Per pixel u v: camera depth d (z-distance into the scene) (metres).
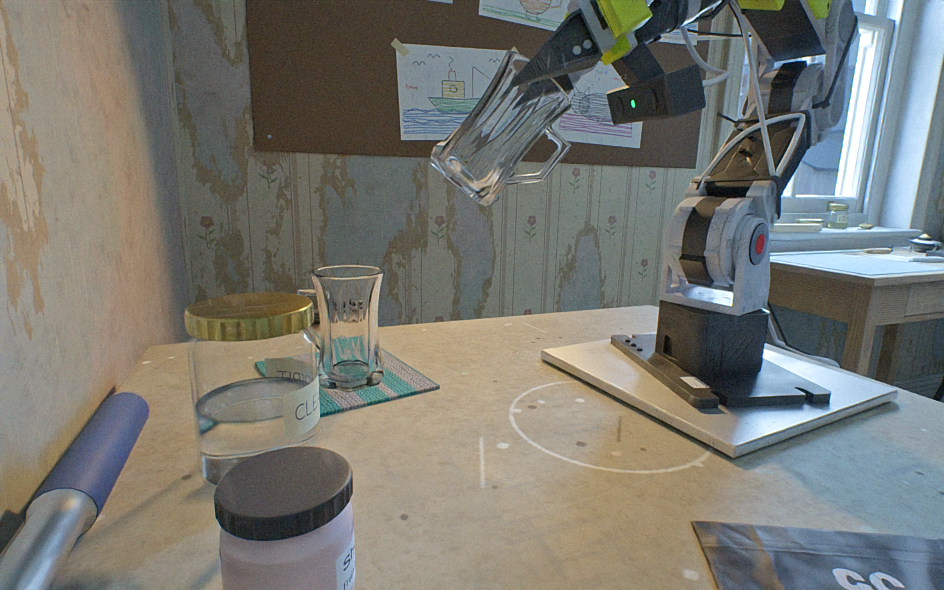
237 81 1.085
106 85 0.590
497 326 0.689
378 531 0.282
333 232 1.220
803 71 0.517
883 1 1.983
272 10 1.078
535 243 1.429
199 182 1.097
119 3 0.665
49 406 0.397
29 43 0.400
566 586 0.246
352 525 0.233
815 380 0.490
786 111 0.520
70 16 0.490
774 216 0.472
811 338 1.953
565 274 1.485
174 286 0.916
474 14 1.235
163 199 0.866
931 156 1.976
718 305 0.467
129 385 0.468
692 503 0.313
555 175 1.409
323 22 1.118
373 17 1.153
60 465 0.287
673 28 0.397
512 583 0.247
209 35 1.051
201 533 0.277
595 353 0.553
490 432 0.396
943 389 2.139
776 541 0.277
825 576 0.252
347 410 0.428
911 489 0.334
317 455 0.241
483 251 1.375
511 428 0.404
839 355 2.037
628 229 1.536
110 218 0.575
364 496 0.312
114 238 0.585
